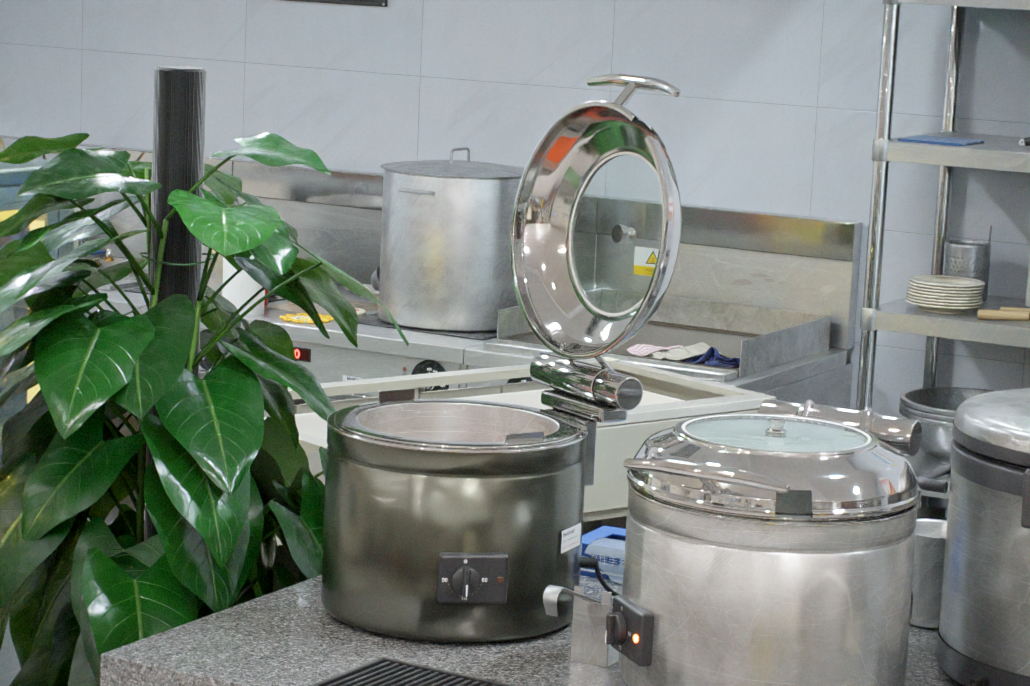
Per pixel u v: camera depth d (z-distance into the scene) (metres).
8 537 3.693
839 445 3.006
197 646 3.199
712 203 6.666
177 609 3.539
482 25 6.939
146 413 3.388
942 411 5.944
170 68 3.637
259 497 3.699
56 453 3.700
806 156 6.520
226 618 3.333
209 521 3.480
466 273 6.417
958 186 6.331
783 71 6.523
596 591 3.559
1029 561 3.043
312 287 3.853
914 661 3.283
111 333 3.483
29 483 3.695
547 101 6.869
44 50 7.691
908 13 6.340
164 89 3.642
